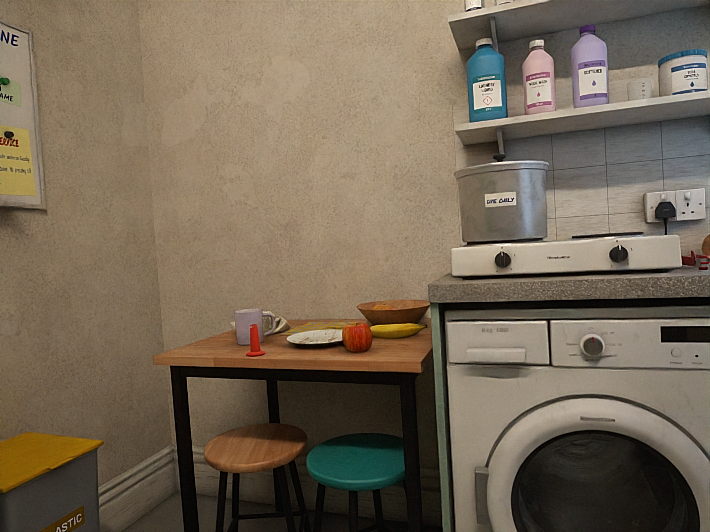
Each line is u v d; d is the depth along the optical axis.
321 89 1.769
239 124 1.891
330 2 1.738
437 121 1.637
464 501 1.092
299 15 1.781
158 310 2.059
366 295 1.758
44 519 1.169
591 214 1.489
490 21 1.363
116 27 1.908
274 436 1.452
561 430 0.972
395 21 1.664
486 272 1.089
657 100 1.215
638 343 0.953
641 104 1.227
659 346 0.941
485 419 1.065
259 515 1.541
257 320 1.393
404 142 1.679
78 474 1.260
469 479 1.085
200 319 2.006
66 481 1.227
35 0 1.582
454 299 1.038
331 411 1.832
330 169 1.776
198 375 1.315
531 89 1.370
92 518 1.299
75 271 1.684
